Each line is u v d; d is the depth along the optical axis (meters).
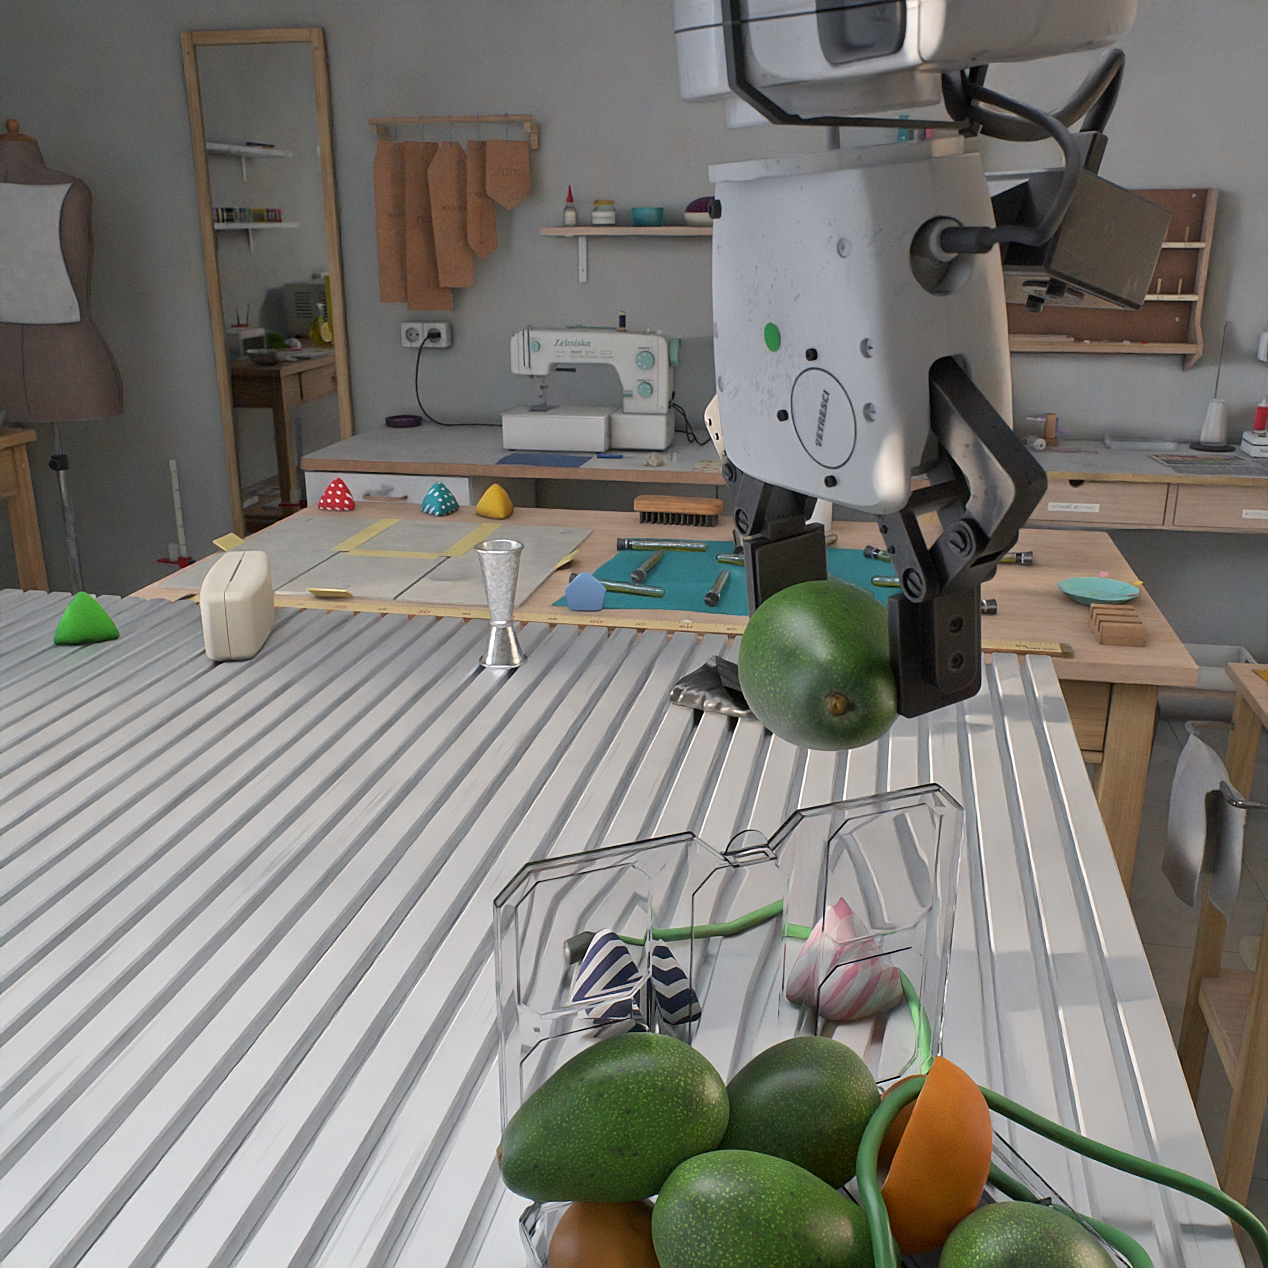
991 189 0.394
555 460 2.915
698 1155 0.439
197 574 1.564
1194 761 1.534
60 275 3.155
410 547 1.689
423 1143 0.560
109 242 3.525
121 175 3.457
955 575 0.357
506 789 0.908
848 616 0.395
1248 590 3.204
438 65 3.196
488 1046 0.633
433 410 3.490
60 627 1.213
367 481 2.963
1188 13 2.834
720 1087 0.459
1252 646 3.246
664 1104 0.443
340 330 3.448
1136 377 3.098
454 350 3.424
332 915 0.744
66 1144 0.560
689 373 3.315
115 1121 0.584
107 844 0.830
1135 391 3.108
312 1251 0.513
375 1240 0.507
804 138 3.078
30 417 3.241
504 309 3.360
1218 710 3.309
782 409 0.386
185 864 0.804
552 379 3.394
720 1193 0.416
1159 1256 0.497
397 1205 0.525
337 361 3.478
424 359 3.449
